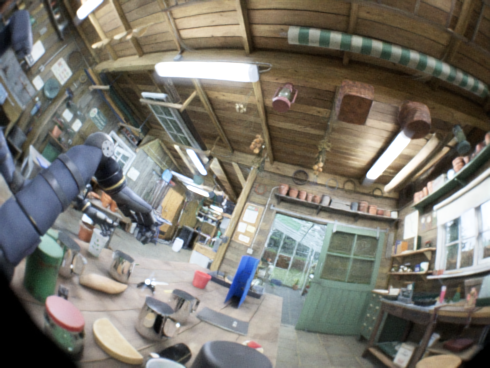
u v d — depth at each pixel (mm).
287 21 1368
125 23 1652
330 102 1991
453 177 1334
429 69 957
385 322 1124
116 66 2140
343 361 792
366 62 1429
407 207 2493
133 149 4089
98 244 442
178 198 6350
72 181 163
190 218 7253
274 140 3070
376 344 935
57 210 122
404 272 1592
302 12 1259
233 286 832
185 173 6485
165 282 642
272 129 2812
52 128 1790
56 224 822
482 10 423
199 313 467
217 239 3195
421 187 2236
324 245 2615
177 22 1617
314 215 3007
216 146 4024
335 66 1449
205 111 2988
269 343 386
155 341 189
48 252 107
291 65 1485
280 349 1087
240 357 77
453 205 1309
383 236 2534
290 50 1620
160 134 4400
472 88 836
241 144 3580
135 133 3720
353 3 983
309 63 1492
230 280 1299
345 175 3321
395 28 1064
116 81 3115
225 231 2851
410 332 834
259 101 2214
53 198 118
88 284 214
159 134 4404
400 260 1978
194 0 1209
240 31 1575
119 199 278
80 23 1739
